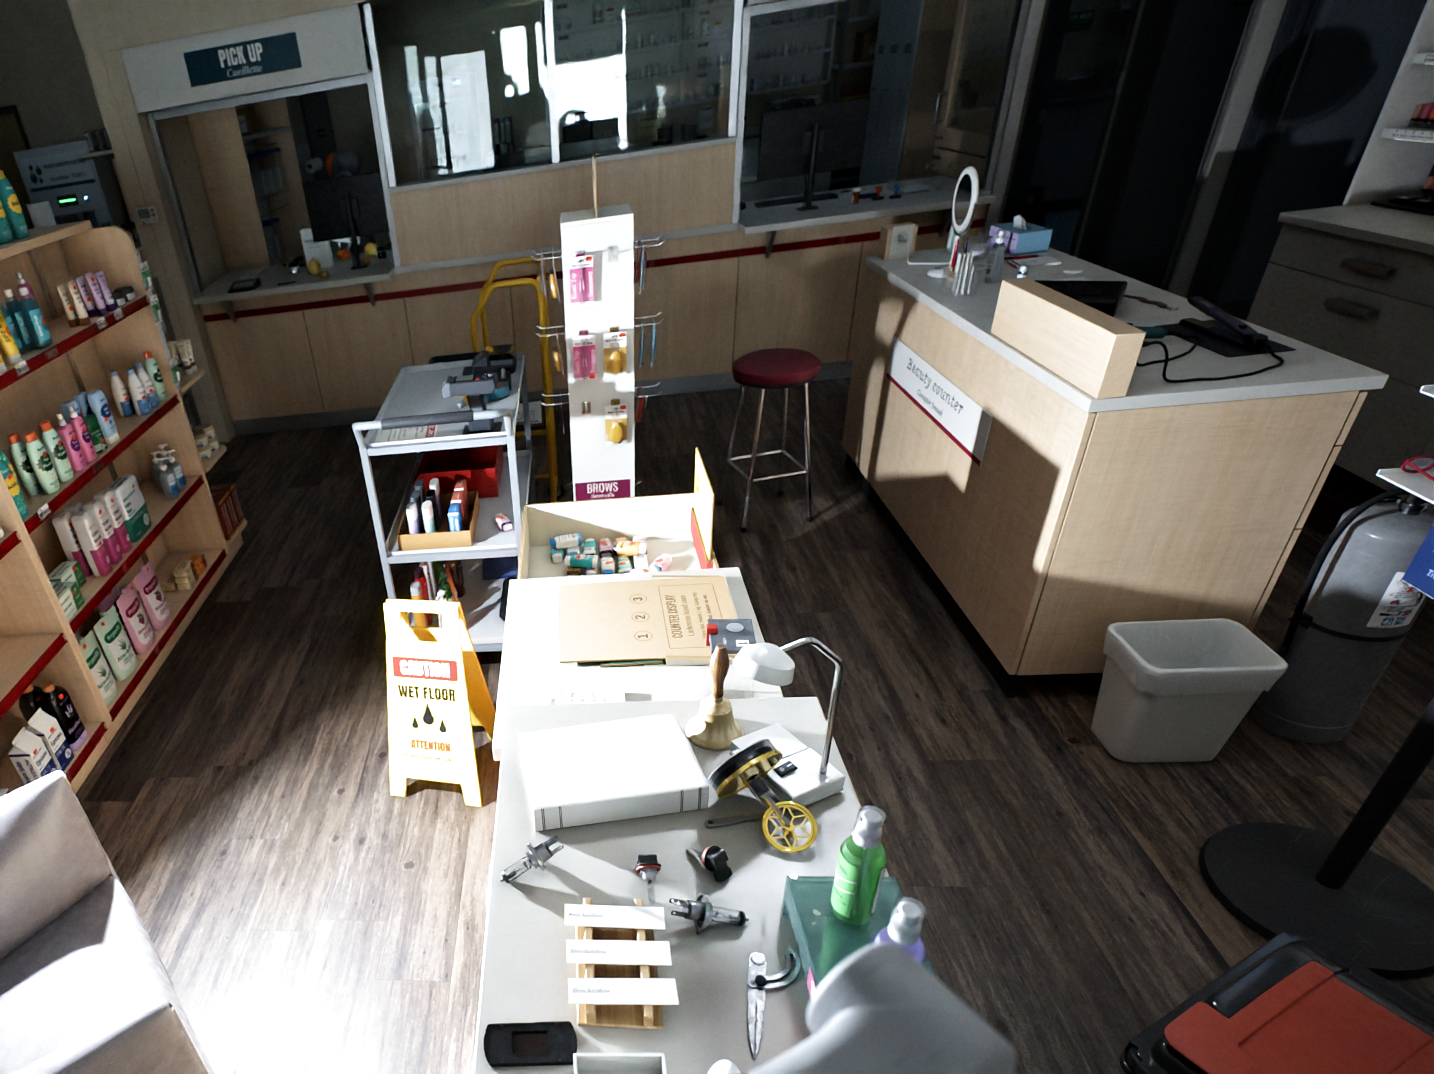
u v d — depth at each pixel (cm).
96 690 279.6
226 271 581.1
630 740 119.2
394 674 235.2
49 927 167.6
